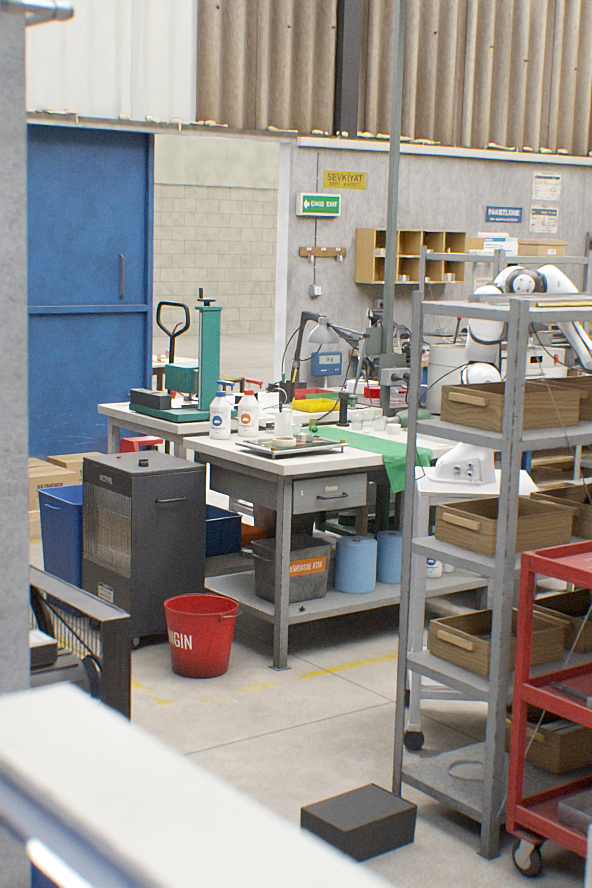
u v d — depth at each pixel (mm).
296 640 5362
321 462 4922
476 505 3807
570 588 6186
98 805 882
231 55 8049
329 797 3898
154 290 19071
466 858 3544
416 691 4230
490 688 3479
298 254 8494
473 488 4183
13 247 2192
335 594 5322
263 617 5058
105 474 5188
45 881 2746
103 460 5258
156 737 4315
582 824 3340
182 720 4468
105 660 2946
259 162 19776
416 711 4241
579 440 3505
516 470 3371
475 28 9161
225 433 5346
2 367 2212
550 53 9682
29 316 7645
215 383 5512
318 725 4457
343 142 8528
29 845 996
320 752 4229
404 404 6188
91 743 986
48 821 925
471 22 9130
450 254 5826
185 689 4765
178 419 5393
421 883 3402
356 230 8745
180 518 5183
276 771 4073
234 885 781
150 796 898
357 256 8757
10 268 2194
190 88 7877
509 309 3318
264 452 4950
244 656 5146
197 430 5433
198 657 4851
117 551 5237
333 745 4289
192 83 7880
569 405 3630
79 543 5510
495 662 3456
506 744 3962
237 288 19930
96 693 3002
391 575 5499
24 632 2311
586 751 3875
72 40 7422
